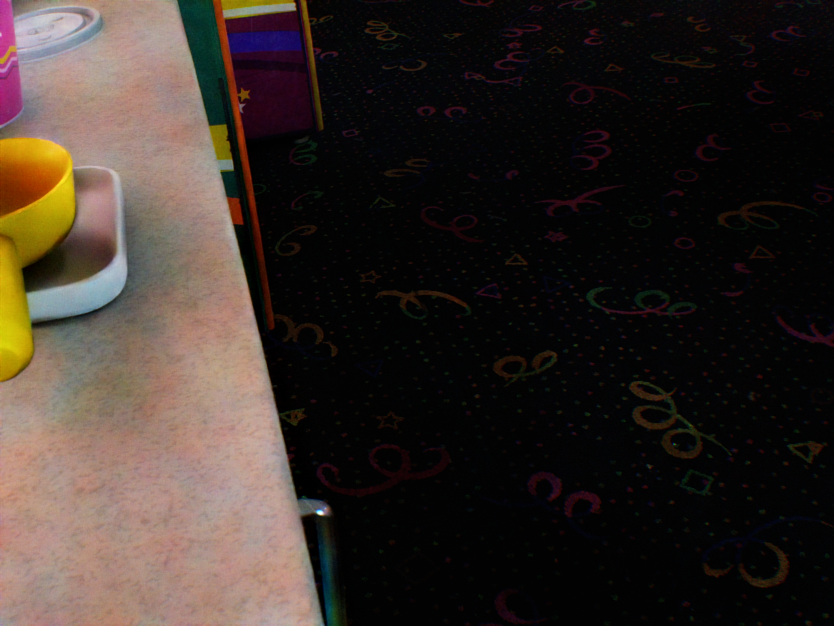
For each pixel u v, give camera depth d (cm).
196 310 37.9
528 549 125.6
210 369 34.6
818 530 112.4
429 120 240.6
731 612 106.8
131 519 29.2
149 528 28.7
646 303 163.0
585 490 131.6
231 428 31.8
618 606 113.4
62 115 57.4
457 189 209.9
